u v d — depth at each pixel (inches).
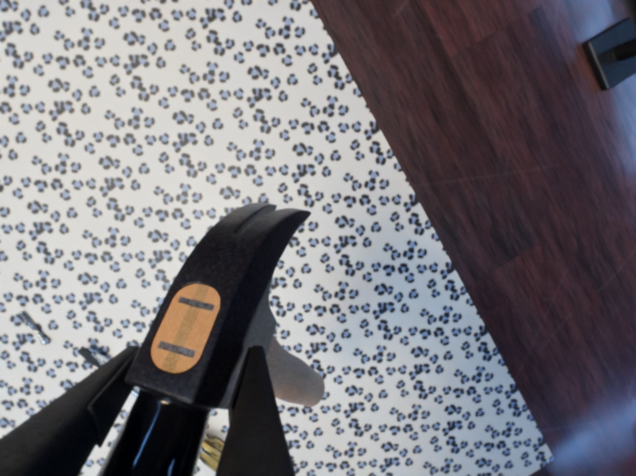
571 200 17.84
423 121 16.79
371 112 16.56
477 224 17.65
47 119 15.56
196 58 15.68
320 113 16.38
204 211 16.60
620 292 18.74
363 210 17.12
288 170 16.62
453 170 17.20
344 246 17.29
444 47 16.41
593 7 16.64
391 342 18.13
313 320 17.67
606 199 17.98
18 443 2.91
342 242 17.26
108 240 16.45
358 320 17.84
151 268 16.77
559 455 19.84
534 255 18.09
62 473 3.04
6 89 15.27
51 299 16.62
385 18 16.05
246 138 16.30
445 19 16.24
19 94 15.34
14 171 15.75
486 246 17.84
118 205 16.28
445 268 17.81
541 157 17.43
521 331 18.61
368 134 16.66
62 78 15.39
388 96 16.52
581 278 18.46
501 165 17.34
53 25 15.07
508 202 17.62
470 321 18.29
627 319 18.99
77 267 16.51
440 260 17.73
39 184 15.90
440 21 16.24
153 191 16.31
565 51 16.82
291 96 16.19
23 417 17.28
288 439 18.44
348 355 18.05
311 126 16.43
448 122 16.88
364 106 16.48
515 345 18.69
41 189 15.94
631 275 18.65
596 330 18.93
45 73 15.31
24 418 17.29
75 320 16.83
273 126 16.31
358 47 16.14
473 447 19.31
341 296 17.61
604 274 18.53
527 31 16.57
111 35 15.30
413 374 18.45
